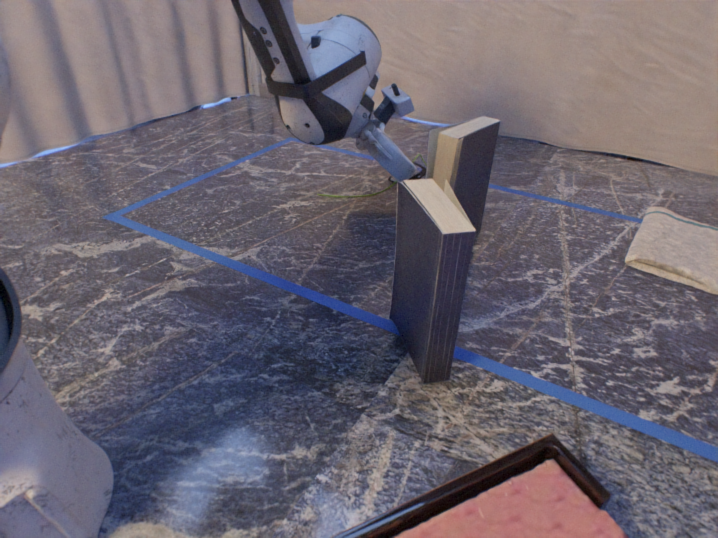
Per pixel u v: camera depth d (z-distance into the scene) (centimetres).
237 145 107.1
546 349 52.7
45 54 95.3
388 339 53.6
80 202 81.3
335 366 49.9
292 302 59.0
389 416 44.6
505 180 93.0
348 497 37.8
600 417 44.9
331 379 48.3
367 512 36.8
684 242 70.3
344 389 47.3
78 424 43.2
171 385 47.3
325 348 52.1
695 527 36.3
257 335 53.7
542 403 46.2
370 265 66.4
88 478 35.3
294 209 80.6
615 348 53.0
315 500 37.5
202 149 104.5
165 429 42.9
